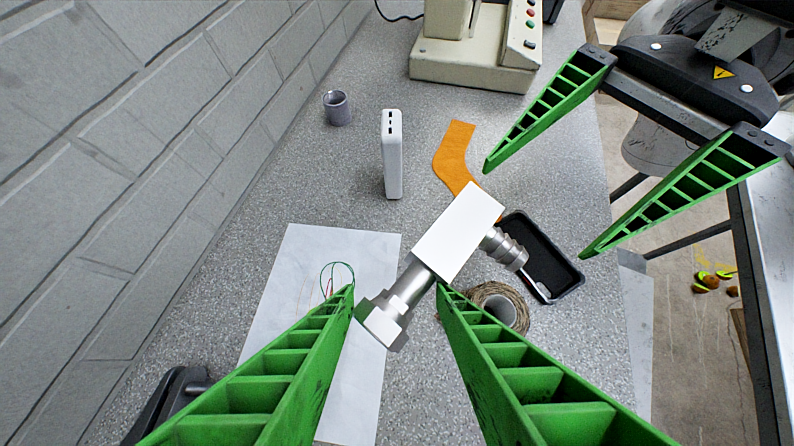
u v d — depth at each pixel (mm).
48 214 236
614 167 1591
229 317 369
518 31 539
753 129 139
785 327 345
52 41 215
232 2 364
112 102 263
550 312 357
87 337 287
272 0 432
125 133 280
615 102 1882
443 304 132
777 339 339
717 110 153
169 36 299
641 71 172
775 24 130
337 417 308
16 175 213
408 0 838
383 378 326
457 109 568
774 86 168
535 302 364
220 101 383
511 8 572
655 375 1058
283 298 379
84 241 267
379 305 135
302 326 101
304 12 516
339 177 487
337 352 108
